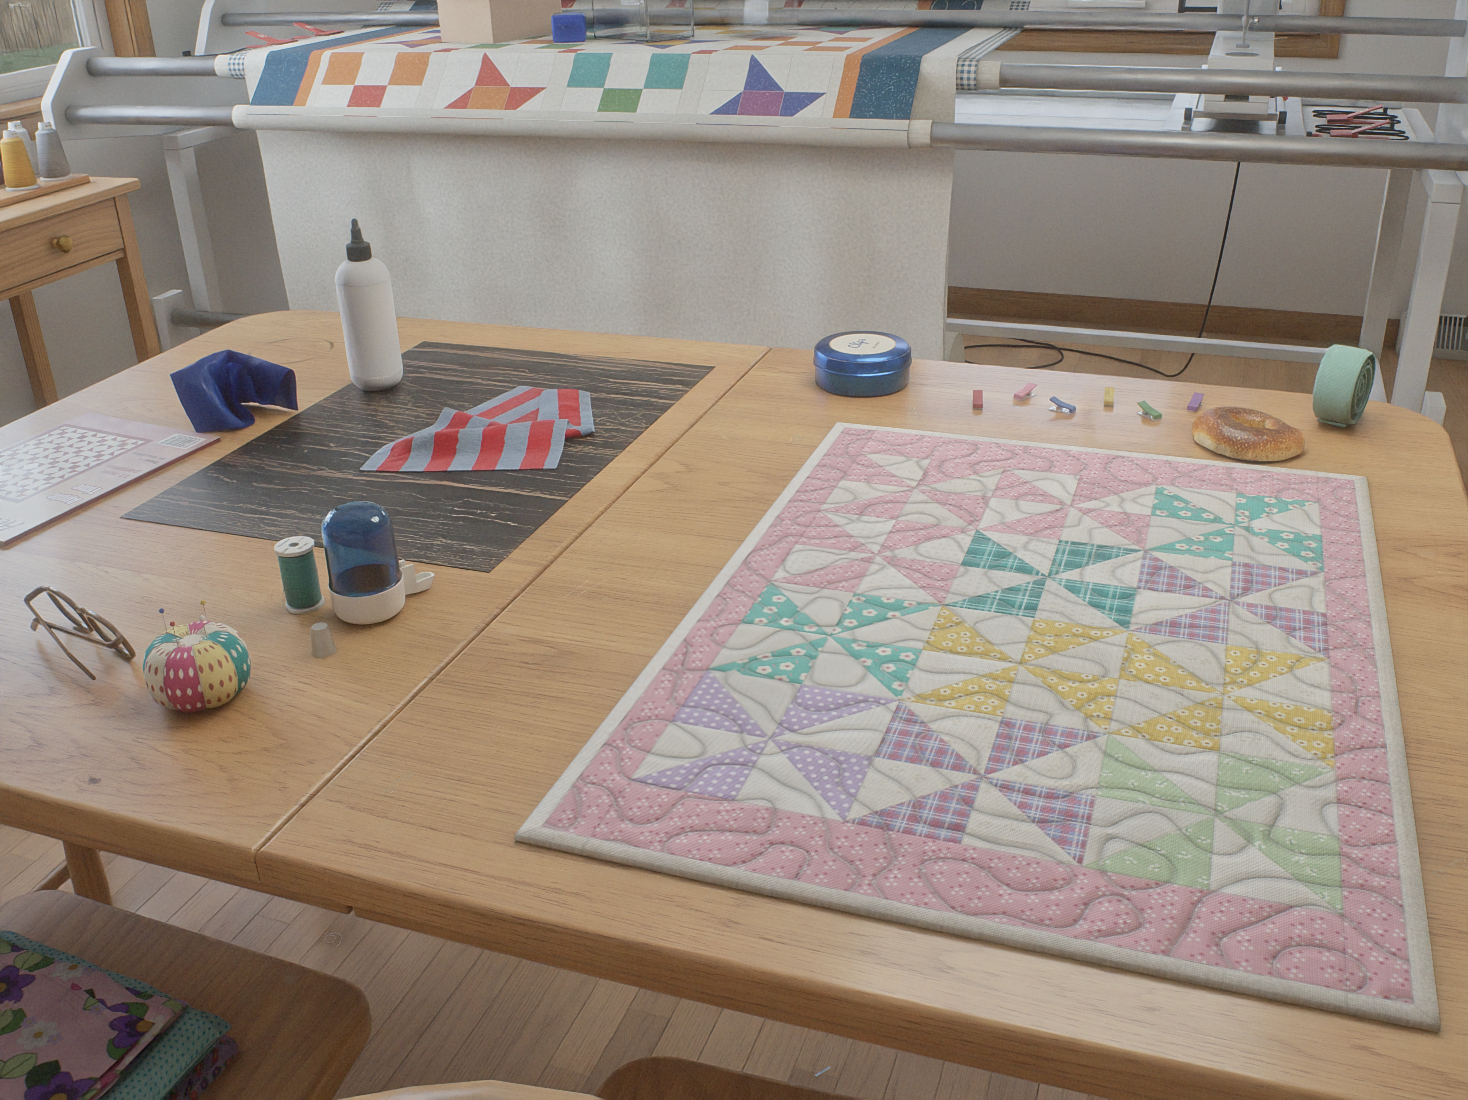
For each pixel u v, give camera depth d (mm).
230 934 1866
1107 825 824
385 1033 1697
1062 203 4120
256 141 3803
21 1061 1000
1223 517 1204
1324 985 699
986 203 4198
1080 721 925
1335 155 2160
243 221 3798
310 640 1063
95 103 3045
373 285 1514
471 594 1124
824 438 1396
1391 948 721
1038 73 2347
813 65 2462
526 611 1095
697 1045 1668
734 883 788
